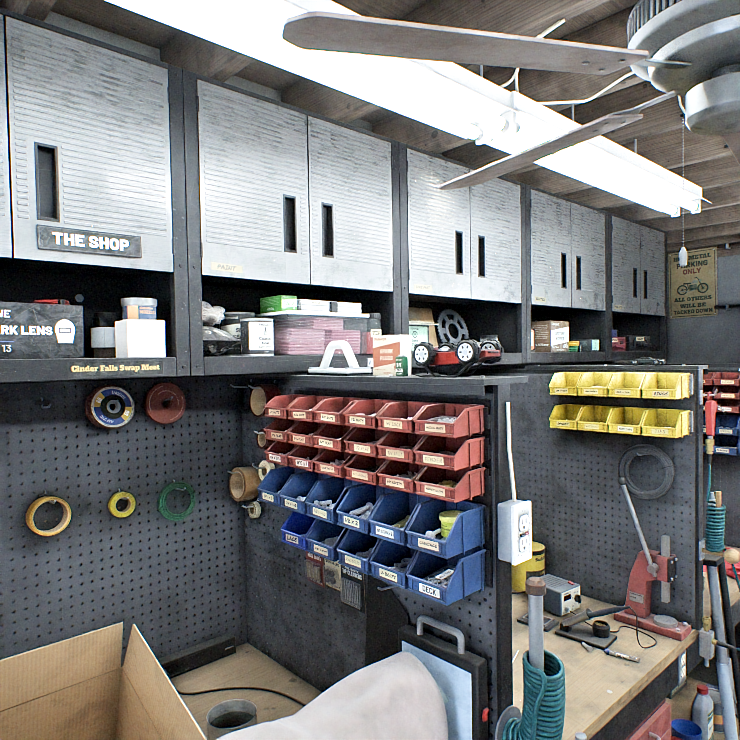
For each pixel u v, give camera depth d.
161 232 1.322
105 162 1.237
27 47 1.138
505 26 1.288
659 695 1.695
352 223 1.706
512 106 1.345
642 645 1.774
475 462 1.108
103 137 1.234
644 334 3.371
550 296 2.448
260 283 1.711
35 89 1.147
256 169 1.486
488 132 1.403
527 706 1.076
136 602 1.603
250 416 1.778
